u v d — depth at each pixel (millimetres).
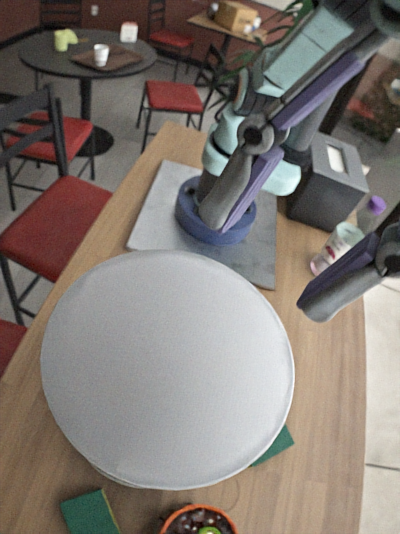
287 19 3182
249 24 2857
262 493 425
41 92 847
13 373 439
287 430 470
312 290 115
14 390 425
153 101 2150
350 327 650
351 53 71
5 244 888
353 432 513
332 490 445
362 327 658
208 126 2987
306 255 741
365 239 105
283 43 358
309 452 477
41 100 866
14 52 3176
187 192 679
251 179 105
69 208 1014
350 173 715
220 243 671
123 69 1757
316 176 691
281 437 461
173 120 2907
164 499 392
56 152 1035
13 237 904
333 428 511
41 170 2137
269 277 661
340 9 224
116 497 379
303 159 600
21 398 422
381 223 1074
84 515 337
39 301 1593
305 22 281
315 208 758
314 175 691
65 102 2714
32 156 1608
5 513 325
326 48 292
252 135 96
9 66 2949
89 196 1069
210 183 611
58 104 1303
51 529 331
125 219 671
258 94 467
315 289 113
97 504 350
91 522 334
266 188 576
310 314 117
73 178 1111
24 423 403
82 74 1621
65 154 1571
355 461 481
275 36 3363
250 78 458
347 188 698
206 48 3650
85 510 341
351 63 72
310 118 534
